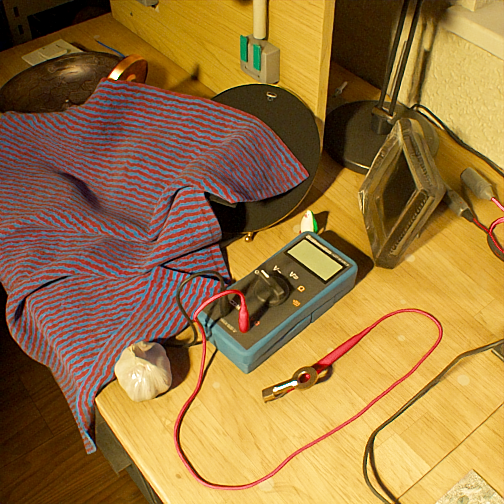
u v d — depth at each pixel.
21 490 1.381
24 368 1.612
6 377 1.591
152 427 0.574
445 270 0.710
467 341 0.643
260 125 0.757
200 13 0.868
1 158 0.807
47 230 0.734
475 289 0.691
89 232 0.711
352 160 0.817
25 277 0.688
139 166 0.757
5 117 0.794
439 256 0.724
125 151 0.774
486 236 0.748
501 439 0.565
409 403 0.576
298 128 0.759
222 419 0.582
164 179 0.757
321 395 0.600
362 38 0.958
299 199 0.738
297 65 0.746
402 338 0.646
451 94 0.867
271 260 0.664
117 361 0.604
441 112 0.901
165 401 0.594
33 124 0.780
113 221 0.718
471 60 0.806
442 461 0.552
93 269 0.673
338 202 0.785
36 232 0.731
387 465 0.550
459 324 0.658
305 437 0.570
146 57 1.026
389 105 0.901
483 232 0.752
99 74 0.922
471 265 0.715
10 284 0.706
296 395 0.600
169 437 0.568
